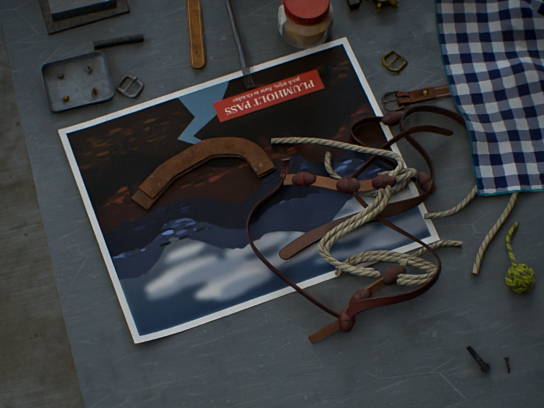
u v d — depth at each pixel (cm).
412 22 193.4
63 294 179.0
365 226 182.2
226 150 185.0
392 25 193.2
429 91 188.8
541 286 179.4
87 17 192.9
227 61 191.1
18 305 278.1
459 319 177.8
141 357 176.0
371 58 191.3
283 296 178.9
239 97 188.9
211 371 175.4
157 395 174.2
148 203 182.8
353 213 182.9
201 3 194.4
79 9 191.2
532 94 187.7
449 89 189.3
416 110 187.4
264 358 176.0
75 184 184.5
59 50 191.7
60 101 188.6
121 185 184.3
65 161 185.7
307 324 177.6
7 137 291.3
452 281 179.7
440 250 181.2
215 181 184.5
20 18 193.6
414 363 175.8
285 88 189.4
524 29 191.8
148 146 186.3
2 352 274.6
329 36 192.5
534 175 184.8
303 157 185.7
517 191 183.1
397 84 189.9
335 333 177.2
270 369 175.5
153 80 190.0
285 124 187.5
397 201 181.7
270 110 188.2
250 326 177.5
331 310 175.9
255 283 179.4
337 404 173.9
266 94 189.1
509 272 177.2
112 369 175.4
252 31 192.8
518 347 176.5
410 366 175.6
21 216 284.9
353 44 192.1
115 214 182.6
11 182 287.6
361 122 186.5
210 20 193.4
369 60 191.2
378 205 176.8
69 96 188.9
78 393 271.6
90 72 190.2
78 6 190.7
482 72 190.0
